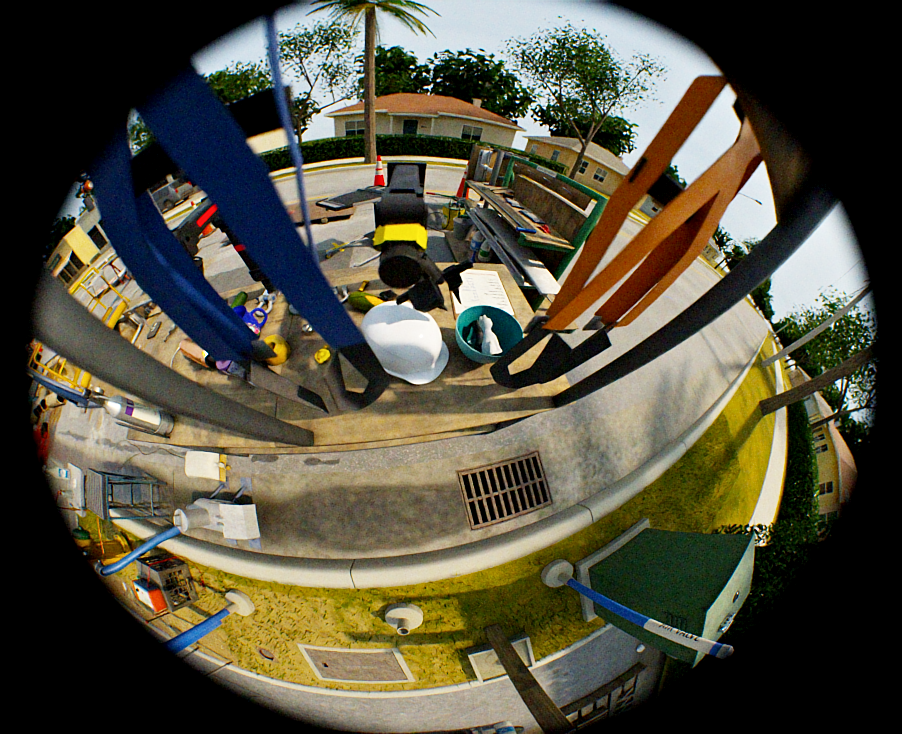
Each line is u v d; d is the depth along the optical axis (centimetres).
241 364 23.6
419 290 32.4
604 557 78.5
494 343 53.5
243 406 22.6
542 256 161.5
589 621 50.1
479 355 51.2
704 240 13.6
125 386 5.6
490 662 35.4
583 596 63.8
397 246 26.4
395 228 26.0
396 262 26.0
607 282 21.0
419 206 24.1
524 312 77.1
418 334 47.6
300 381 51.5
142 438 26.3
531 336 34.4
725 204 8.1
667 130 5.5
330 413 48.9
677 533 62.1
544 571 77.8
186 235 18.0
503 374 52.1
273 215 8.4
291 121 5.3
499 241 170.4
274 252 10.7
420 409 53.4
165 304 9.1
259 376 22.8
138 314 119.0
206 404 15.5
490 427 114.2
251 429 23.3
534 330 32.3
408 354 47.2
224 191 5.5
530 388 61.0
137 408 21.1
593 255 20.6
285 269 12.3
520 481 122.3
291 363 53.6
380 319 46.2
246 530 59.3
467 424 53.1
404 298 41.8
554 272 144.2
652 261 23.7
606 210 16.7
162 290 7.9
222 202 6.0
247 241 9.1
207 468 74.3
